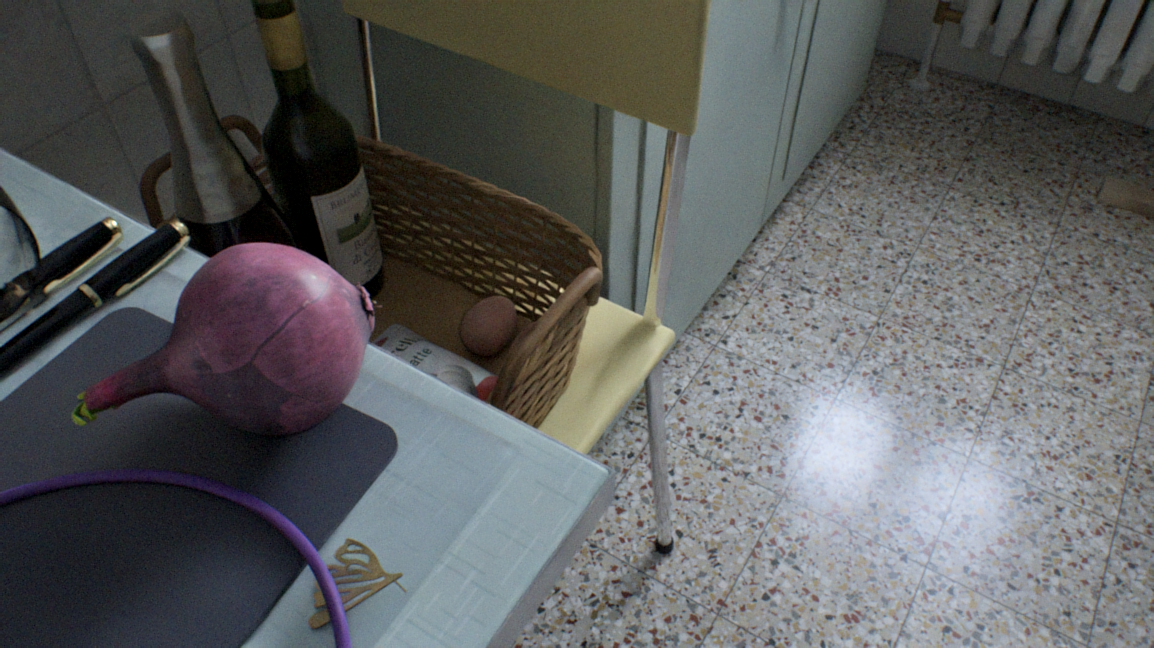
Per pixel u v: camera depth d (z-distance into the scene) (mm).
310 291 322
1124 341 1416
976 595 1116
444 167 764
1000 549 1160
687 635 1081
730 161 1170
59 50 758
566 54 688
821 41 1332
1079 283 1509
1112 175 1719
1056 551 1158
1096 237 1592
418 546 325
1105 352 1400
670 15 614
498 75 865
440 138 973
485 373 718
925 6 1927
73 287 419
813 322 1446
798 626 1088
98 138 823
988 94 1918
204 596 307
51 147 786
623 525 1187
